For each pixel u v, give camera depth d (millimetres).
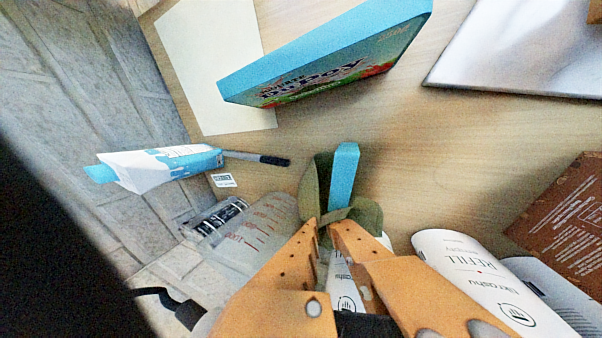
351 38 75
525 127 113
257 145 227
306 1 127
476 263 131
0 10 138
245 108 202
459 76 108
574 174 111
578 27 83
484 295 109
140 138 242
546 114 107
